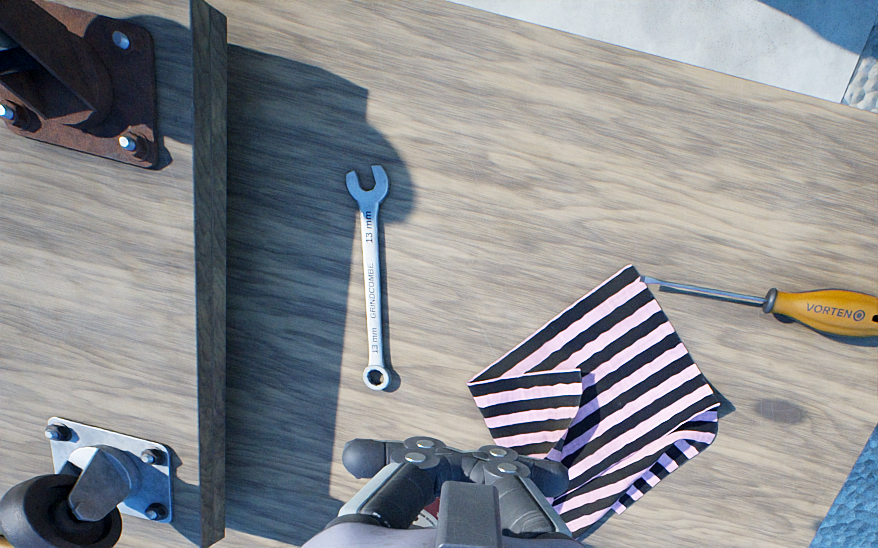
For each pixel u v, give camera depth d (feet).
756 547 1.779
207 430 1.578
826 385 1.545
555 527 0.605
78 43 1.135
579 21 3.093
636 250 1.450
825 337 1.493
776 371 1.543
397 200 1.457
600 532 1.814
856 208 1.361
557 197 1.417
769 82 3.122
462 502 0.452
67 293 1.415
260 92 1.385
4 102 1.208
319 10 1.303
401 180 1.436
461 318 1.569
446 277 1.526
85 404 1.545
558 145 1.368
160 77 1.191
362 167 1.433
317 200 1.477
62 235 1.354
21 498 1.340
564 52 1.289
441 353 1.617
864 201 1.353
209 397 1.544
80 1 1.148
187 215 1.305
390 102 1.366
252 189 1.482
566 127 1.351
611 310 1.515
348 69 1.346
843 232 1.385
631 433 1.640
